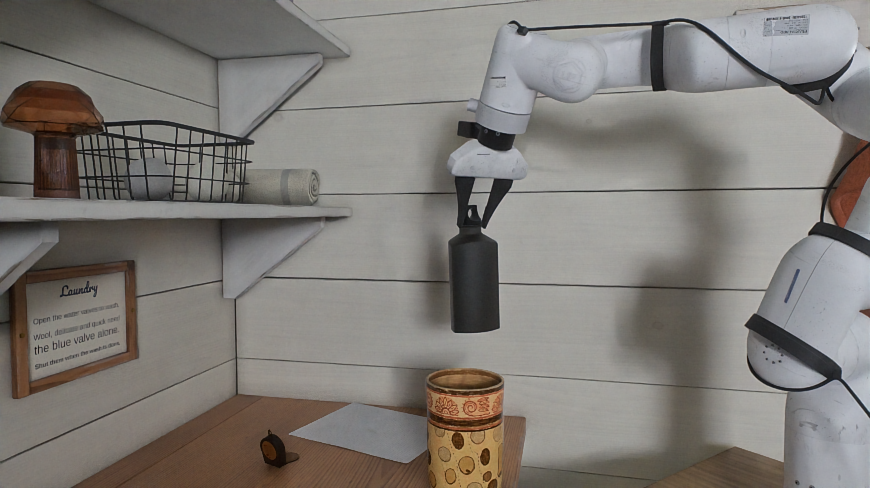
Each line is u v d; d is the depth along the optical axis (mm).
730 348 1123
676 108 1126
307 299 1336
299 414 1242
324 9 1294
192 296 1223
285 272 1347
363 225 1295
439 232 1253
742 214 1108
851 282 616
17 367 820
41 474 876
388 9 1258
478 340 1242
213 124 1291
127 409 1045
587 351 1188
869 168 977
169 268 1148
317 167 1314
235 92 1293
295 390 1356
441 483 843
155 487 917
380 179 1279
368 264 1296
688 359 1142
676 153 1130
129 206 629
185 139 1196
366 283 1299
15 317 817
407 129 1259
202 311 1258
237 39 1150
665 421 1159
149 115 1092
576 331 1192
